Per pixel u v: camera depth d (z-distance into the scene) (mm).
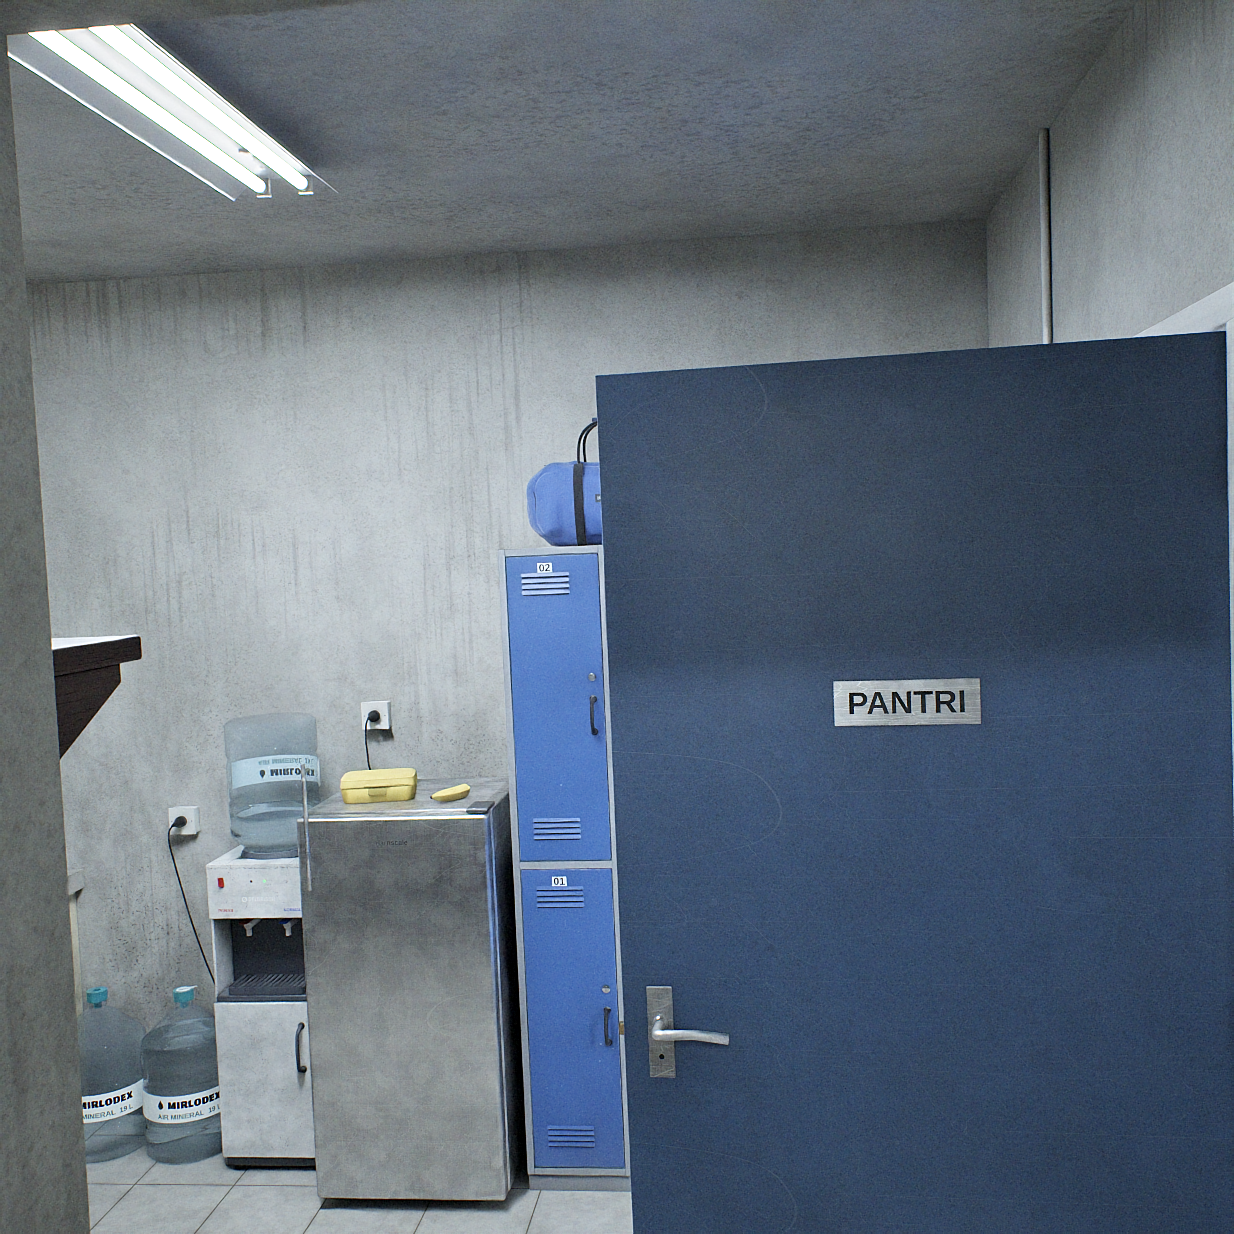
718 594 1981
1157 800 1882
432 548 3912
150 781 4064
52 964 732
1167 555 1857
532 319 3832
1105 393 1858
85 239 3475
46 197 3071
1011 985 1938
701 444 1971
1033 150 3032
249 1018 3675
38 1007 717
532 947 3485
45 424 4028
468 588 3907
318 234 3519
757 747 1986
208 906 4068
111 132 2632
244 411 3952
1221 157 1836
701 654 1992
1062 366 1867
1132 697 1879
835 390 1929
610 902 3452
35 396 4026
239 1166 3741
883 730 1948
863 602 1941
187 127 2519
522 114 2623
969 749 1927
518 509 3874
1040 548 1889
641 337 3799
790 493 1951
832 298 3728
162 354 3971
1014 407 1883
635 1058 2055
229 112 2486
